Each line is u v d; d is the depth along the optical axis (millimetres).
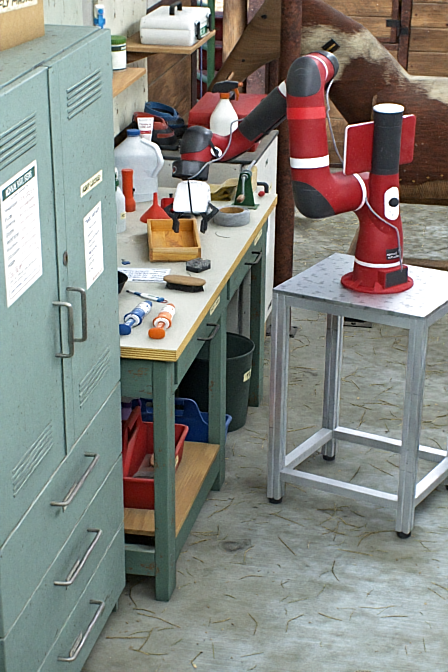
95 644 3977
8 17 3103
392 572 4336
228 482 4859
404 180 6046
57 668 3505
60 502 3300
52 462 3284
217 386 4622
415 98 5967
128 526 4209
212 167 5231
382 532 4557
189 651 3949
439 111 5935
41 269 3060
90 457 3594
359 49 5972
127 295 4165
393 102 5976
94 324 3504
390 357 5884
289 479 4648
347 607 4157
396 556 4422
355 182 4271
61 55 3086
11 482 3015
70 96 3130
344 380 5659
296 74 4117
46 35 3278
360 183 4279
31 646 3278
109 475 3794
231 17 8217
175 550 4191
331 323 4778
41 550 3273
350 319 6232
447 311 4331
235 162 5203
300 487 4830
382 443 4870
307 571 4336
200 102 5418
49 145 3033
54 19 4499
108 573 3892
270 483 4689
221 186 5064
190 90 6511
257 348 5311
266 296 5762
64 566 3469
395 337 6087
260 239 5027
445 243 7270
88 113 3282
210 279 4298
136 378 3867
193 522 4412
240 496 4768
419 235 7390
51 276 3134
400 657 3934
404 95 5977
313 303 4338
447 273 4523
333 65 4219
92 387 3545
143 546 4138
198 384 5103
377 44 5987
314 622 4084
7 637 3101
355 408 5419
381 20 8176
